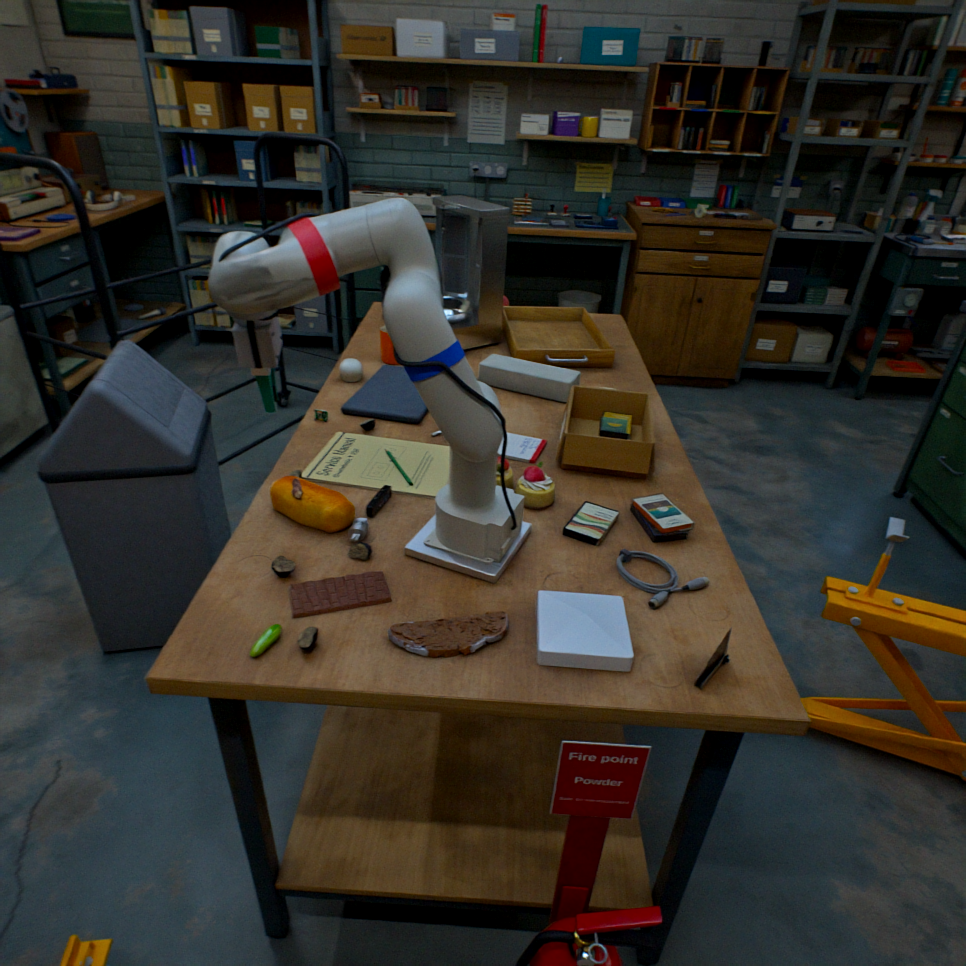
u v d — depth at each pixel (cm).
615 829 138.4
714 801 106.9
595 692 91.9
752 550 259.7
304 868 129.2
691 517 130.0
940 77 357.0
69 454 166.9
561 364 194.2
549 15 351.3
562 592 105.1
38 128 371.0
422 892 126.3
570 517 128.4
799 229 363.7
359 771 147.6
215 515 200.6
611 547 120.6
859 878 152.8
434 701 90.6
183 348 420.1
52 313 303.7
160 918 140.1
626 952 138.0
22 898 142.4
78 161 376.6
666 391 390.8
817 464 321.5
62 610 217.0
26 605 218.3
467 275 207.8
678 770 175.1
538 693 91.3
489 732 157.7
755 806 167.2
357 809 140.0
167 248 423.4
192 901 143.2
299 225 89.5
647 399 157.9
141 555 185.8
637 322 375.8
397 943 137.8
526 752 153.4
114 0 356.5
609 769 92.2
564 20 352.0
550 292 426.2
